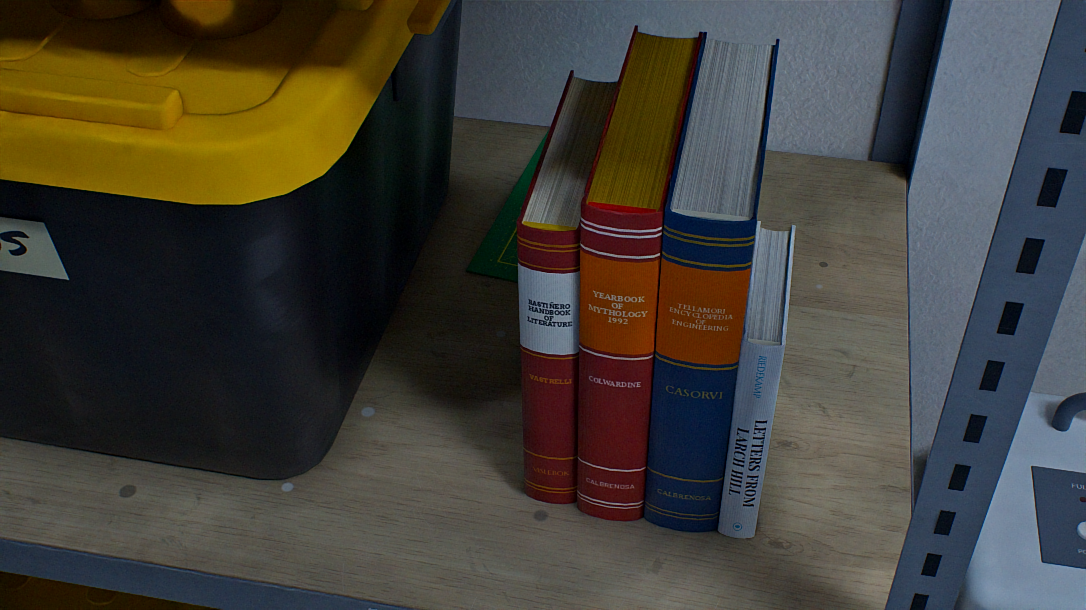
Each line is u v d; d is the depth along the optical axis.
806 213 1.182
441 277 1.115
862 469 0.947
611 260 0.751
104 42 0.757
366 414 0.991
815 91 1.218
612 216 0.729
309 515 0.916
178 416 0.903
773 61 0.847
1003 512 1.061
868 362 1.032
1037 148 0.530
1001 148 1.218
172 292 0.798
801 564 0.882
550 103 1.287
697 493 0.874
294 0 0.796
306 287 0.804
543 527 0.907
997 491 1.078
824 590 0.865
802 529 0.905
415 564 0.883
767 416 0.815
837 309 1.081
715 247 0.729
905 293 1.096
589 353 0.808
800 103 1.229
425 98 1.012
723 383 0.803
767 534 0.901
